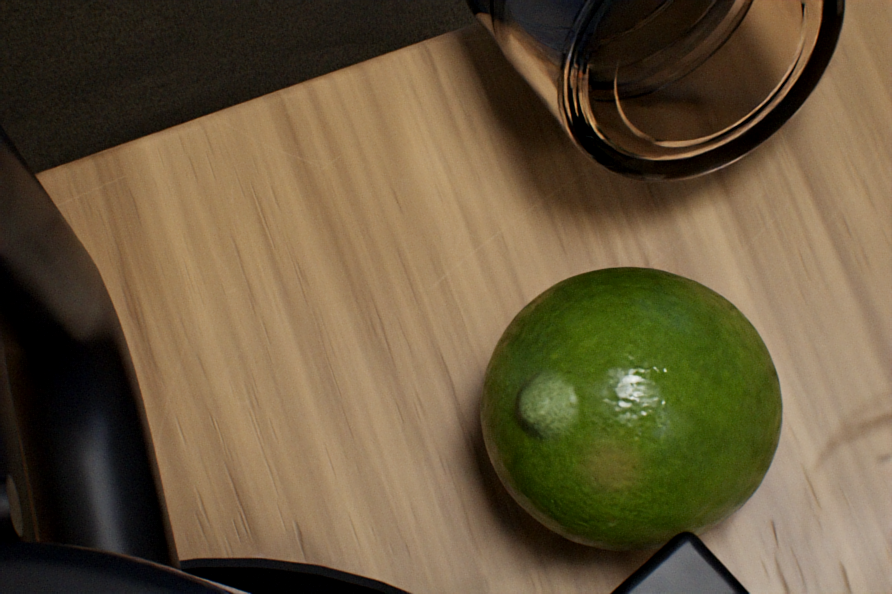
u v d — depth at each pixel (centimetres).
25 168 34.4
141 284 49.9
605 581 47.7
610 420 42.7
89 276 39.4
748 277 49.4
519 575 47.8
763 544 47.8
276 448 48.8
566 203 50.0
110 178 50.6
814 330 49.0
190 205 50.3
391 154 50.5
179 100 110.4
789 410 48.6
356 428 48.8
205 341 49.5
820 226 49.6
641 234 49.7
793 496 48.1
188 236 50.1
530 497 44.1
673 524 44.0
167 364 49.4
